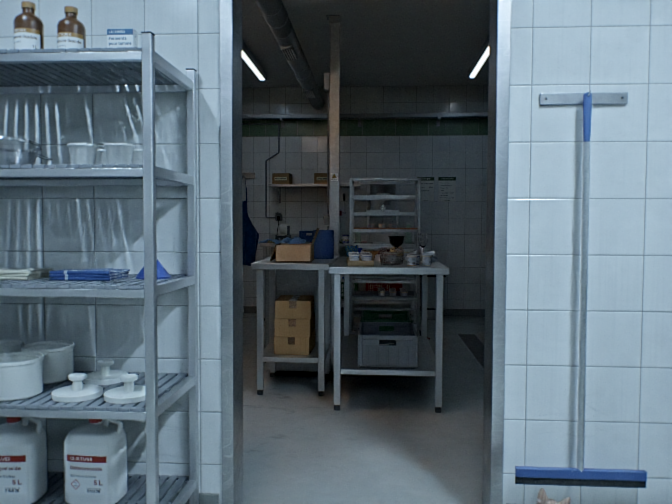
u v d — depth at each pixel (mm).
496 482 2179
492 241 2178
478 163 7242
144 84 1750
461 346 5487
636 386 2138
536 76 2113
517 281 2149
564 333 2147
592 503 2167
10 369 1865
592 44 2096
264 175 7422
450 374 4449
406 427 3274
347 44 5612
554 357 2153
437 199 7294
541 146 2123
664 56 2081
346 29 5183
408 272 3470
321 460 2809
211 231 2216
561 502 1874
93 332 2263
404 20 4951
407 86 7257
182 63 2195
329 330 4298
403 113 7127
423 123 7263
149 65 1747
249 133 7409
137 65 1933
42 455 2066
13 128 2248
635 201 2110
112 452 2000
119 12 2202
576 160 2117
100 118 2225
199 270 2225
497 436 2171
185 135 2206
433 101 7244
